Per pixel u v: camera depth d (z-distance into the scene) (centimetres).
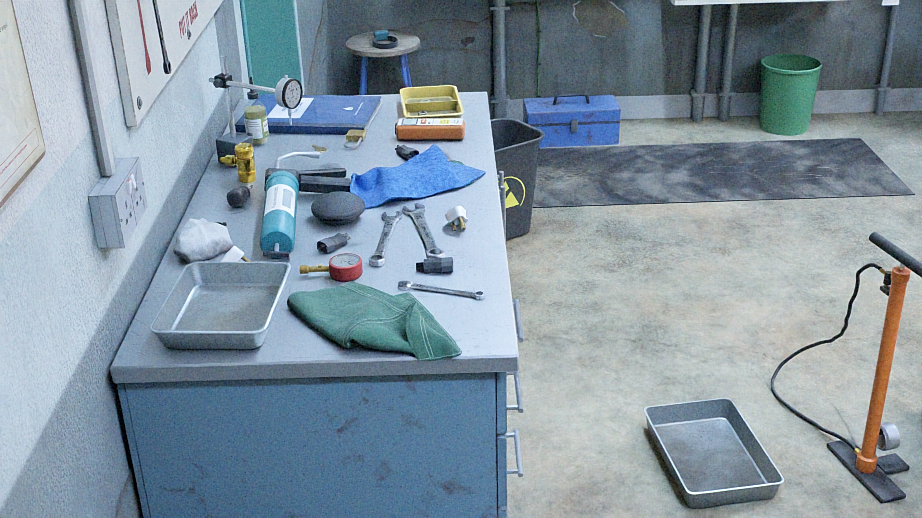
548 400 307.9
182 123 214.8
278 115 251.6
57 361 144.0
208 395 166.4
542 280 370.1
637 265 377.9
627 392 310.4
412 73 493.8
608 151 469.4
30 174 136.7
